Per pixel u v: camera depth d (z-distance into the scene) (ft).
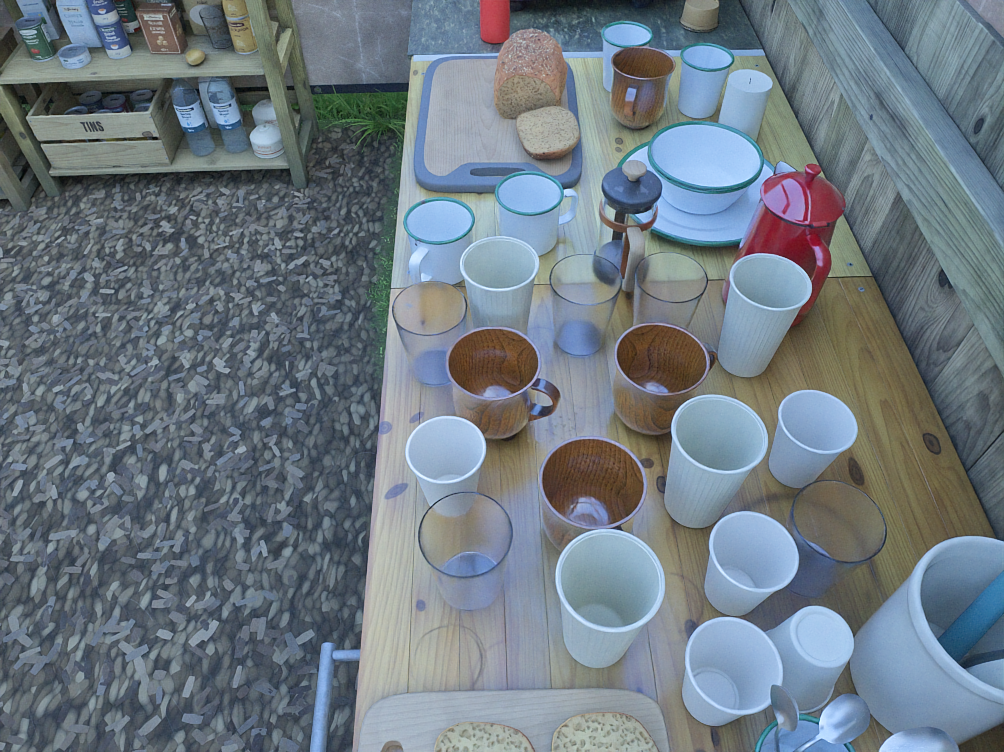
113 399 6.662
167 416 6.540
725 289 3.256
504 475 2.754
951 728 2.002
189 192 8.483
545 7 4.981
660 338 2.791
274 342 7.076
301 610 5.465
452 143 3.936
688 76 4.009
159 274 7.654
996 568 2.064
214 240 7.973
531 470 2.767
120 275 7.642
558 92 3.957
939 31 2.849
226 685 5.131
